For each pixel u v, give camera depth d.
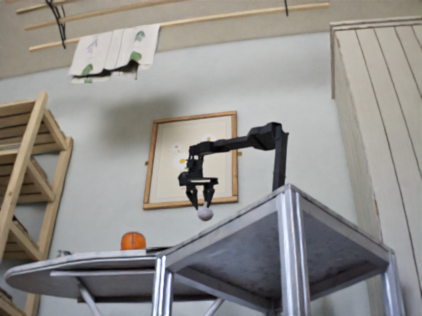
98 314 1.605
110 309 2.084
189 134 2.636
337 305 1.909
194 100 2.807
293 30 2.993
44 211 2.500
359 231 1.226
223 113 2.671
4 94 3.219
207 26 2.992
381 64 2.012
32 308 2.071
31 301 2.093
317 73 2.766
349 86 1.976
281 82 2.771
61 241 2.361
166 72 3.010
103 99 2.965
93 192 2.520
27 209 2.530
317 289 1.442
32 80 3.248
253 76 2.844
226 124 2.632
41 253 2.253
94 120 2.862
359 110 1.874
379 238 1.559
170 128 2.690
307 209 1.095
